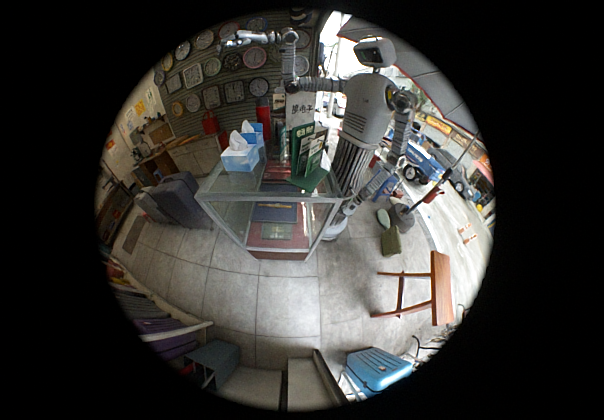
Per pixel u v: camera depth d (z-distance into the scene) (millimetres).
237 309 794
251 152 382
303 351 588
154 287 663
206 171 1802
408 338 469
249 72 858
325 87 438
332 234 1104
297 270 1074
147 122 836
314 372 345
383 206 1637
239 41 123
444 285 293
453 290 594
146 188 818
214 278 939
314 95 597
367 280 992
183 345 275
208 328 610
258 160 458
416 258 1080
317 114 2666
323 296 921
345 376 334
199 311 694
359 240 1281
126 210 1241
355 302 864
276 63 778
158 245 1007
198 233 1221
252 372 372
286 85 416
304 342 646
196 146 1346
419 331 469
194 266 971
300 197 352
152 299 514
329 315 805
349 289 951
